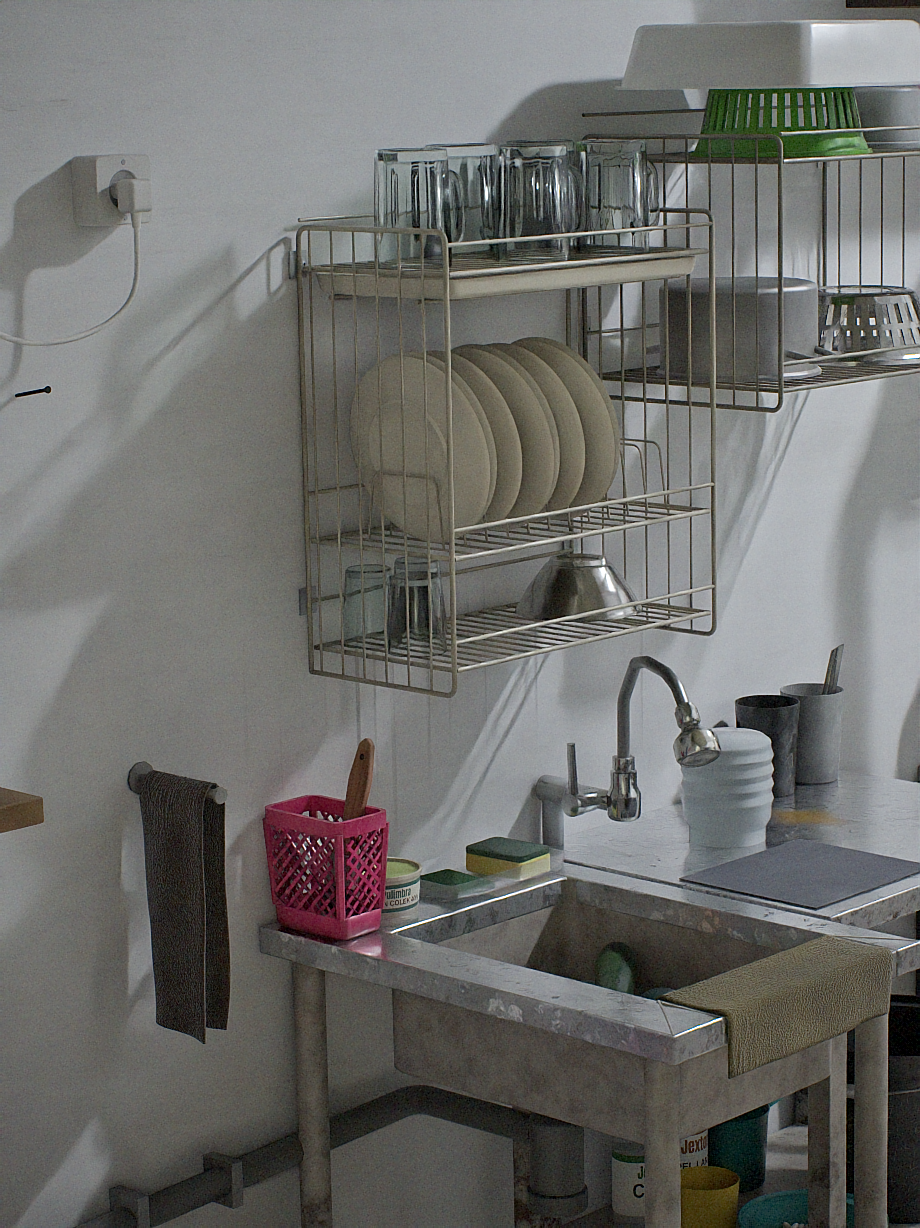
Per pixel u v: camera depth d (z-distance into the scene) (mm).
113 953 3200
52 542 3078
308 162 3278
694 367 3549
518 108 3511
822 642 4062
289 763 3358
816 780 3941
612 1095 3109
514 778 3637
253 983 3355
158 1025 3258
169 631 3207
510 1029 3198
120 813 3185
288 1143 3370
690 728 3364
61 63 3018
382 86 3347
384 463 3291
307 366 3311
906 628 4202
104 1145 3220
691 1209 3641
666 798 3854
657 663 3450
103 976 3193
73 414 3079
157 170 3124
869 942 3238
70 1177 3190
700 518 3842
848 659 4110
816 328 3586
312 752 3383
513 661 3612
